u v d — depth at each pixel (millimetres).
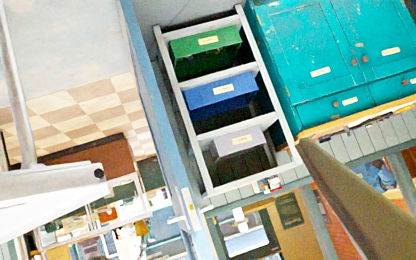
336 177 50
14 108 633
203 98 1925
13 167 3627
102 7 1635
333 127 1839
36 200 601
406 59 1944
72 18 1639
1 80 1957
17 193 520
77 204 740
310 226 6293
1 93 2100
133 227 3915
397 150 2368
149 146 4999
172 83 1867
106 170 3669
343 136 2368
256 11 1933
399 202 3778
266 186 1991
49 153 3686
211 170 2246
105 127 3456
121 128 3672
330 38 1940
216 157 1940
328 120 1845
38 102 2398
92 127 3321
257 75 2196
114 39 1944
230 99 2248
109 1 1609
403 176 2345
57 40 1769
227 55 2318
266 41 1909
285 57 1885
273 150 2307
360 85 1909
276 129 2156
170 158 1241
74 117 2908
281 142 2139
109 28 1823
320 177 52
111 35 1894
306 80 1872
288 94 1833
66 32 1730
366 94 1896
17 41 1664
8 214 652
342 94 1884
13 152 3258
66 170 591
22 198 523
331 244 2195
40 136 3079
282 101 1934
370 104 1885
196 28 1954
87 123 3163
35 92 2239
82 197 726
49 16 1568
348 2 2002
